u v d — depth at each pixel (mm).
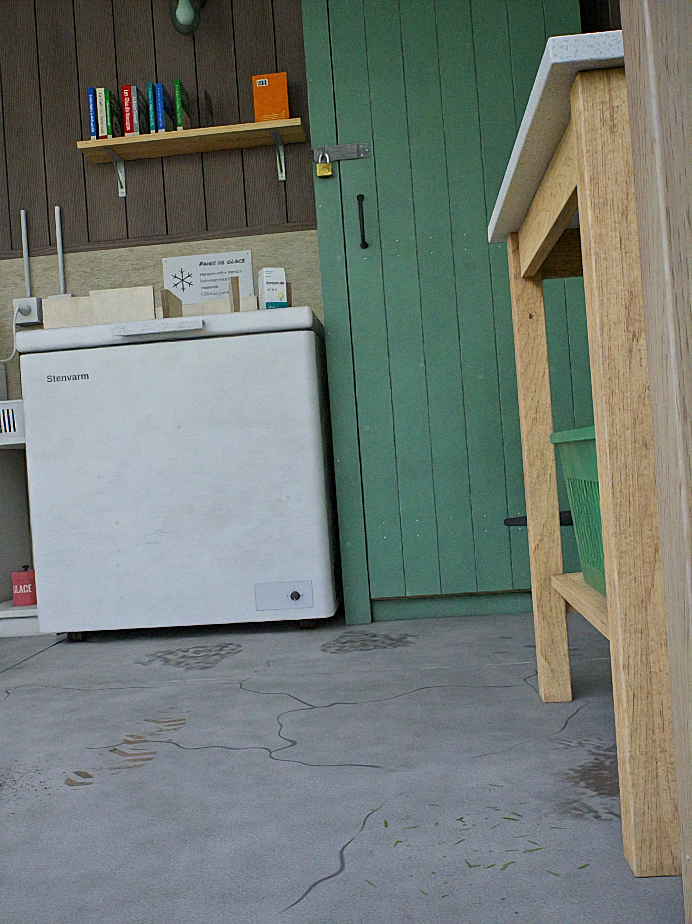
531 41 2302
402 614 2372
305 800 1138
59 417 2310
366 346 2343
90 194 2925
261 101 2791
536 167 1163
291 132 2770
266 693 1697
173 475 2285
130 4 2909
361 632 2239
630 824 874
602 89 867
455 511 2325
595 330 878
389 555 2340
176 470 2284
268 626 2418
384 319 2338
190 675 1894
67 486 2309
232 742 1404
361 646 2069
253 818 1090
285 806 1122
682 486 499
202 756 1345
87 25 2923
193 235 2895
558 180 1090
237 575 2272
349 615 2350
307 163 2863
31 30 2940
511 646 1953
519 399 1528
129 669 1995
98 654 2193
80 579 2307
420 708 1521
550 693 1495
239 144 2841
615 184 867
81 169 2927
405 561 2337
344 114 2344
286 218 2869
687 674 511
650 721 866
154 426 2288
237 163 2882
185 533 2283
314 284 2864
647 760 867
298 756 1314
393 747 1324
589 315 901
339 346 2349
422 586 2333
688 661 508
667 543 534
